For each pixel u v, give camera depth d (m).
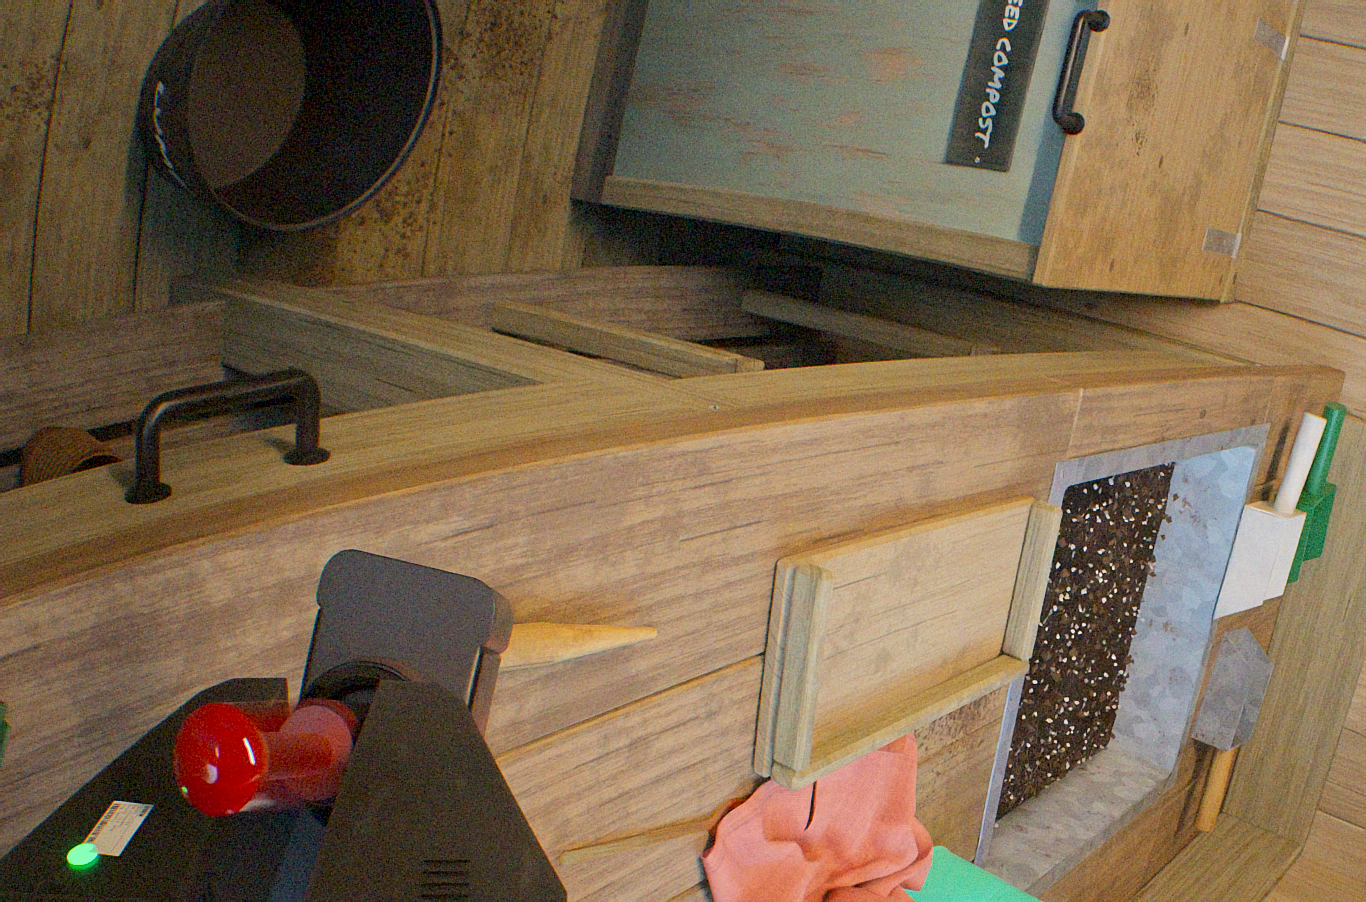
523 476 0.418
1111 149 1.036
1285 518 1.221
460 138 1.119
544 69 1.176
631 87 1.188
